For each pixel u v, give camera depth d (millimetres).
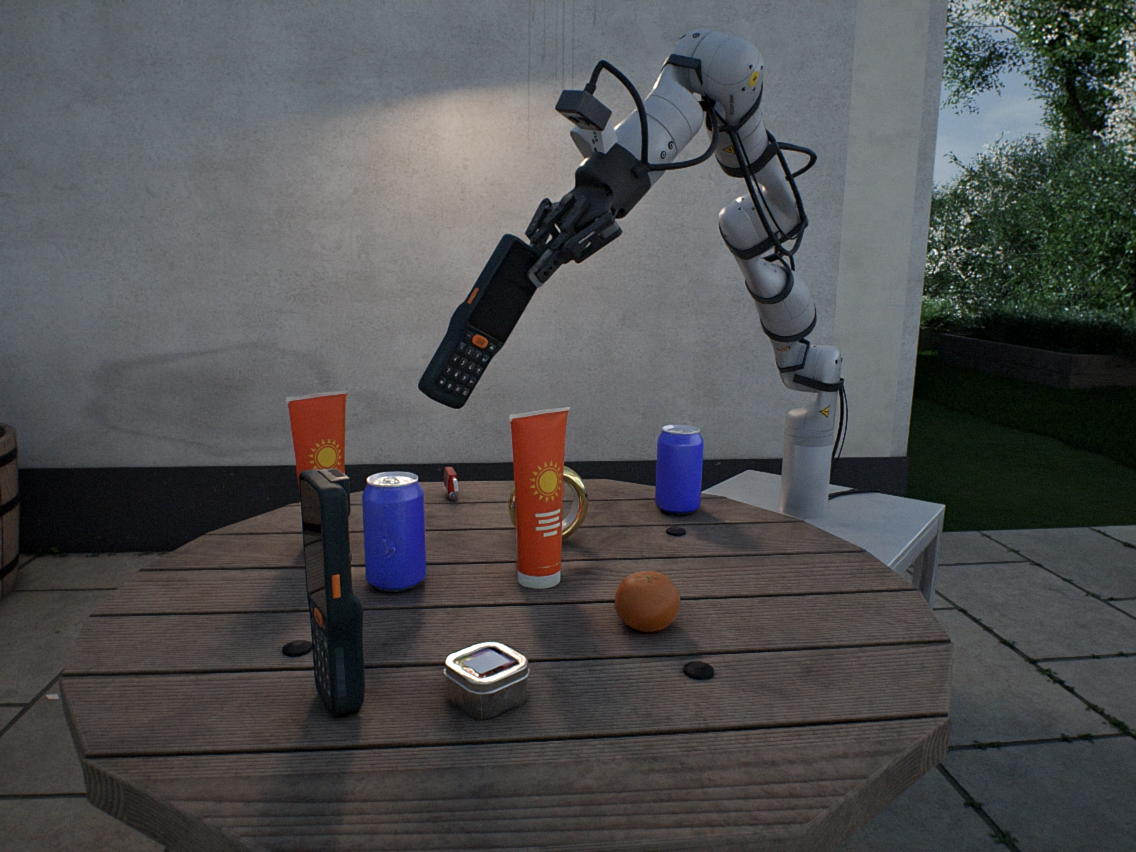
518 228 2359
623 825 493
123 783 526
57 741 1457
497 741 586
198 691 639
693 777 541
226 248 2281
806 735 591
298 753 560
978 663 1806
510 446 2495
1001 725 1556
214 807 501
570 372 2466
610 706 629
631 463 2541
